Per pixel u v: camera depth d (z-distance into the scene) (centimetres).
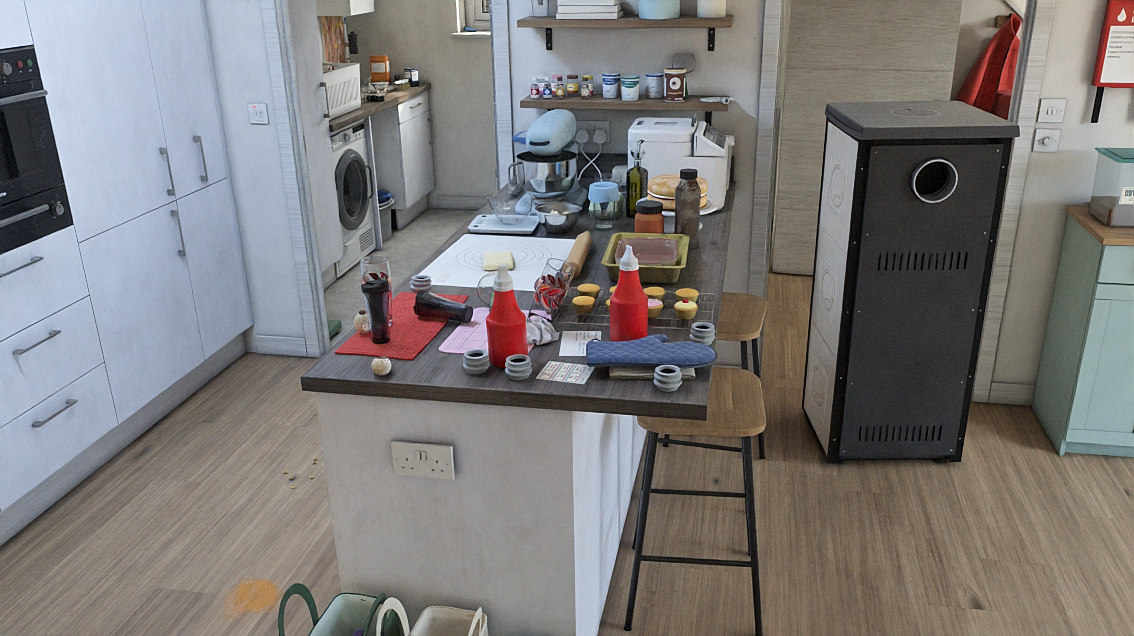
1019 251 369.8
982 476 340.6
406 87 637.7
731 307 320.2
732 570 292.2
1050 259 368.7
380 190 634.2
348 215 553.1
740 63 363.3
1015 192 360.4
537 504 216.8
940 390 333.1
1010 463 348.7
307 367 438.5
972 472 343.2
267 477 347.9
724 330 301.4
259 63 400.2
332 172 524.0
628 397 201.6
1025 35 344.1
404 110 625.6
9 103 294.8
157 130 368.7
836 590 282.4
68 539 313.3
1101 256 323.4
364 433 218.5
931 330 324.5
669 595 281.5
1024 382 389.1
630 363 209.8
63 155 319.4
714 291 261.6
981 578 286.6
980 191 305.9
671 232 313.3
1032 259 370.0
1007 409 388.4
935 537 306.5
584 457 225.9
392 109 615.9
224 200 418.4
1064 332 355.1
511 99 385.5
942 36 479.4
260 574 294.1
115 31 341.5
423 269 283.4
